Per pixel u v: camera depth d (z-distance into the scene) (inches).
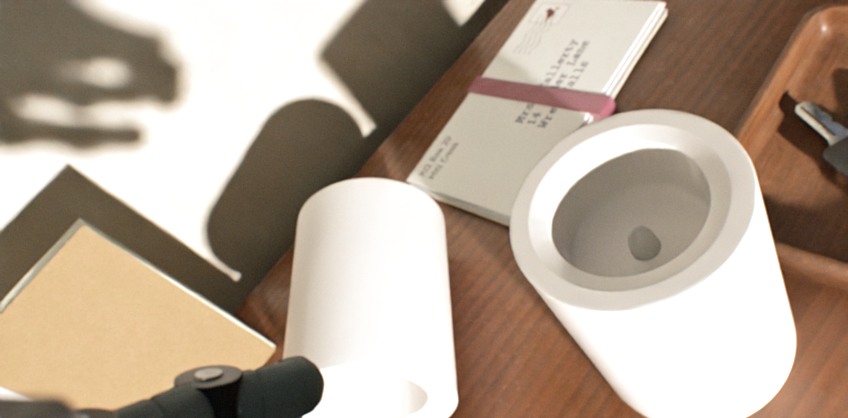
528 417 11.54
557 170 9.18
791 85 12.52
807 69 12.61
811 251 10.08
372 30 18.16
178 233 16.76
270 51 16.56
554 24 16.94
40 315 11.89
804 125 11.99
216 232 17.41
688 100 13.88
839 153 11.07
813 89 12.33
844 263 9.69
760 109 12.01
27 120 13.81
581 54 15.76
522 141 15.03
